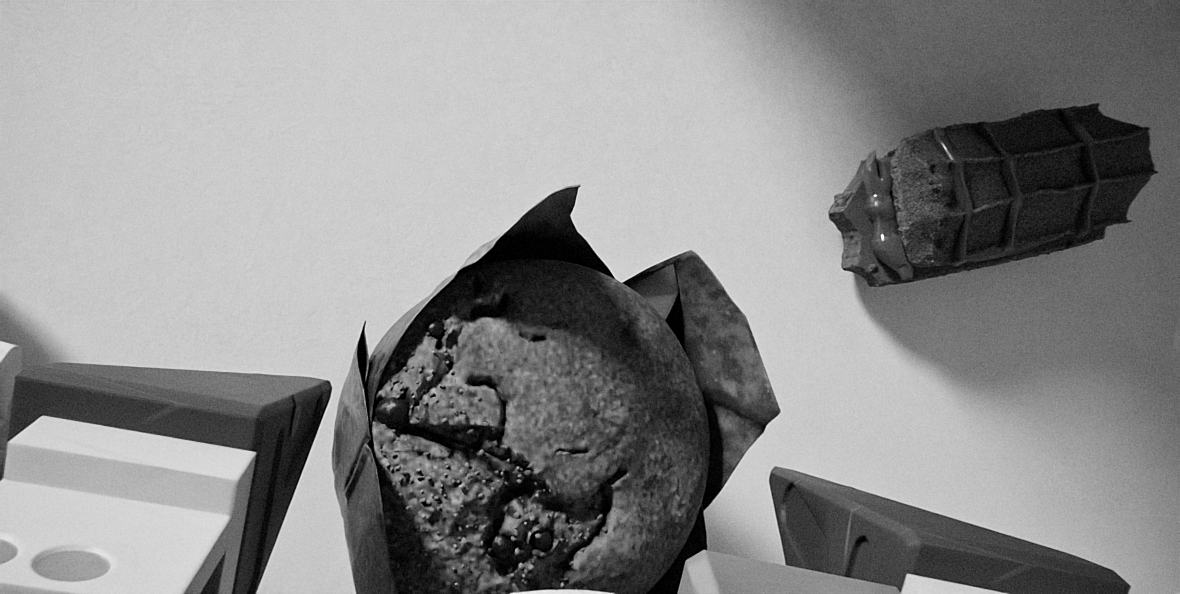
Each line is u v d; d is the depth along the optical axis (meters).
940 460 0.265
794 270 0.254
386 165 0.226
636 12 0.244
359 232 0.224
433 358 0.175
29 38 0.207
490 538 0.177
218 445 0.124
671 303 0.203
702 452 0.194
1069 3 0.279
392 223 0.226
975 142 0.249
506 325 0.178
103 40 0.211
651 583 0.189
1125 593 0.133
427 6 0.230
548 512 0.180
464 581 0.176
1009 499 0.270
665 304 0.204
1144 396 0.283
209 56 0.217
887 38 0.263
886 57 0.263
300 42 0.222
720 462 0.200
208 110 0.216
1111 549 0.279
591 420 0.179
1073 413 0.277
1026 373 0.273
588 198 0.240
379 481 0.174
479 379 0.176
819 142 0.257
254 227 0.218
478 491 0.174
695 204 0.247
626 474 0.183
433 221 0.229
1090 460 0.278
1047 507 0.273
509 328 0.178
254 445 0.124
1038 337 0.274
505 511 0.178
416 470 0.172
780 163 0.254
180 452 0.120
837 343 0.257
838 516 0.155
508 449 0.176
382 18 0.227
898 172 0.243
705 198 0.248
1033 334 0.274
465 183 0.231
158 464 0.116
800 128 0.256
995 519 0.269
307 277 0.221
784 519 0.180
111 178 0.211
